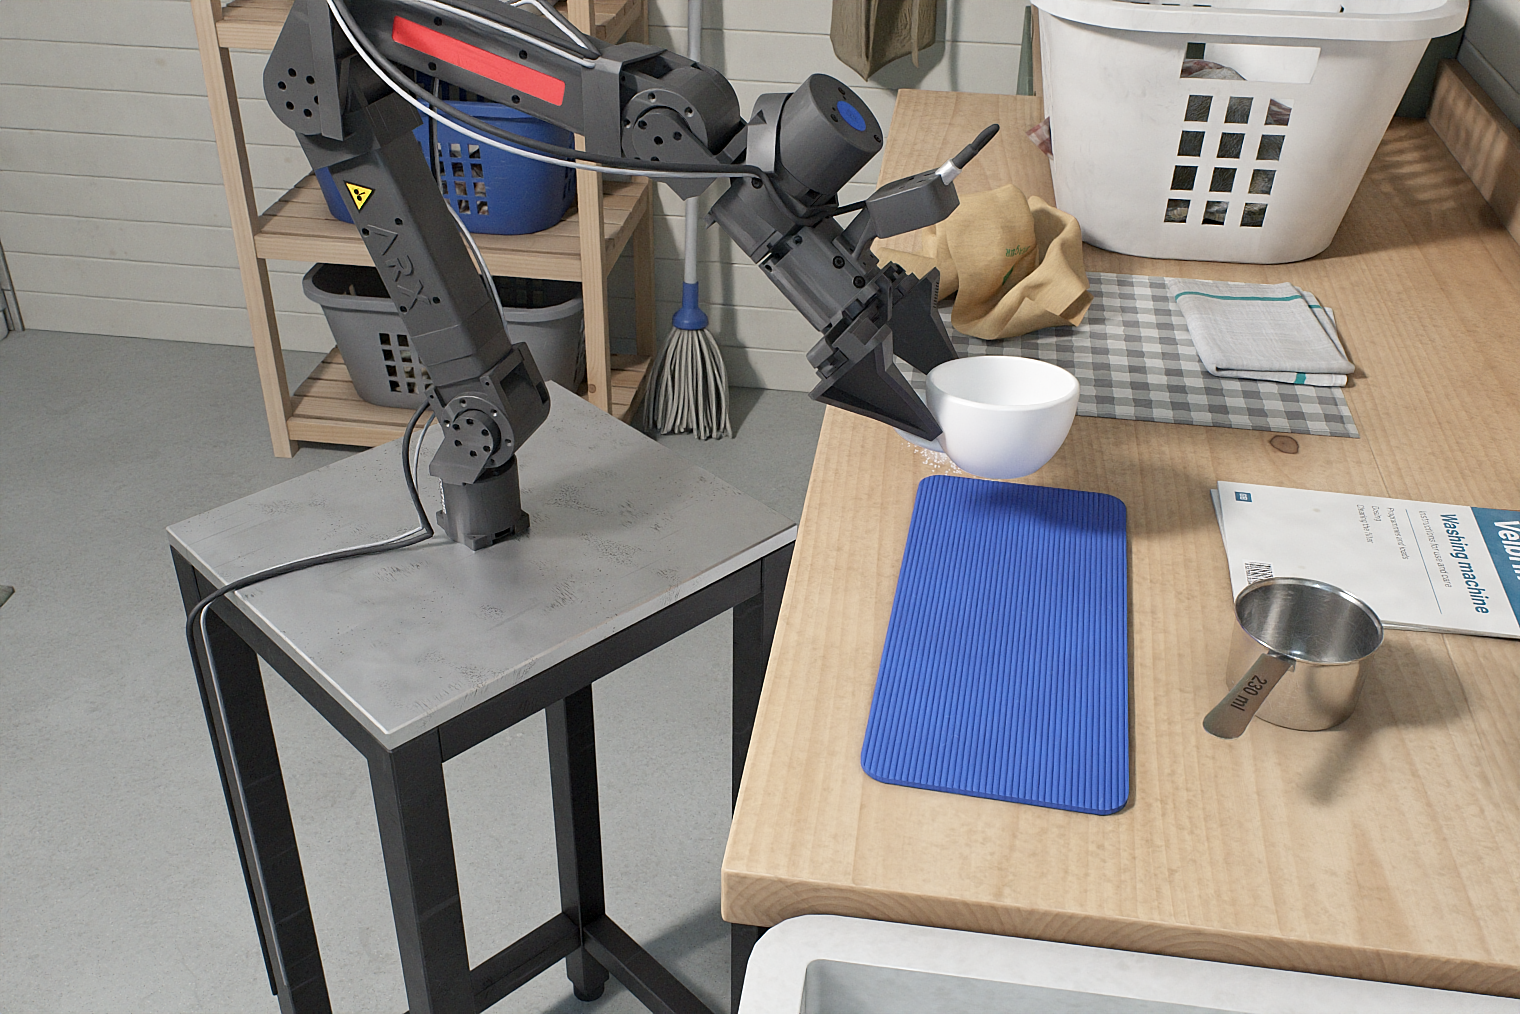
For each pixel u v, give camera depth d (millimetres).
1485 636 907
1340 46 1237
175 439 2910
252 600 1092
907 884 731
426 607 1088
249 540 1158
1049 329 1259
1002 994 713
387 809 1024
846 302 941
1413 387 1180
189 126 2992
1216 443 1101
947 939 728
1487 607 922
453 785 2103
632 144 938
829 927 733
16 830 2019
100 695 2259
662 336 3085
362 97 993
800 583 944
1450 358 1224
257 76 2914
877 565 962
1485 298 1326
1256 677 790
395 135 1017
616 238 2647
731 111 953
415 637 1058
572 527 1180
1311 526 997
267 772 1297
